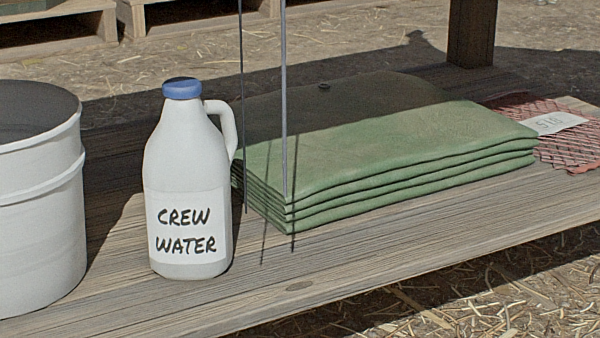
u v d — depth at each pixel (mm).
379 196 1336
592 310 1566
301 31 3105
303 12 3261
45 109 1189
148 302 1120
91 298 1128
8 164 1007
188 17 3275
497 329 1517
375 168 1301
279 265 1197
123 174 1454
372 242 1251
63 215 1089
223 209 1129
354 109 1512
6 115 1206
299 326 1529
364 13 3308
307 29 3127
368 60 2815
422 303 1589
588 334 1502
